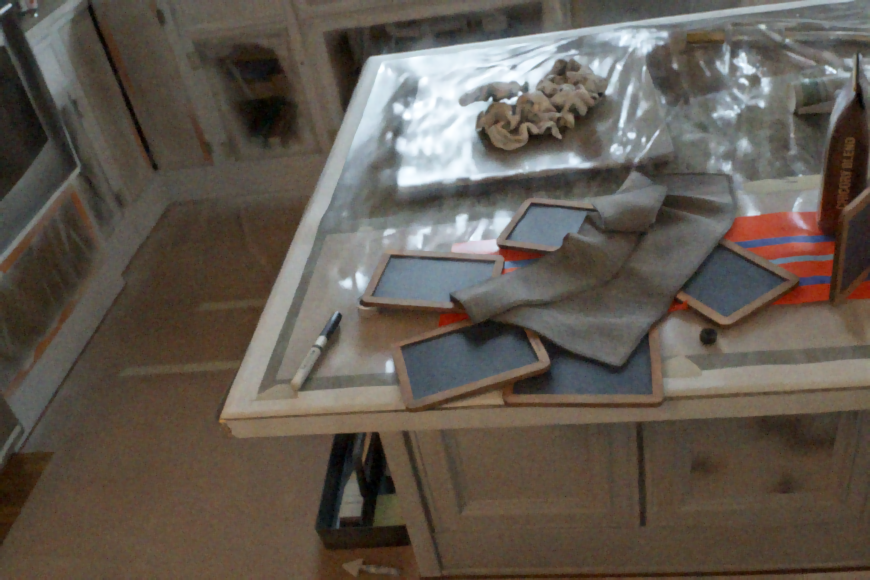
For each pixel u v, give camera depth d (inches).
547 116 54.63
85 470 90.49
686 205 46.22
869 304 37.88
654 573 68.98
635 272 42.01
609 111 56.30
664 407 35.79
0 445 86.41
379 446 83.11
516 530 68.01
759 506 62.19
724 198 46.43
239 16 117.16
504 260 45.22
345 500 79.45
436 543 69.96
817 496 61.45
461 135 57.37
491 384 37.21
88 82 118.48
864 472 59.20
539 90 56.86
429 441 61.90
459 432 61.56
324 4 114.90
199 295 114.29
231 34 119.64
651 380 36.22
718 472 61.24
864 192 35.92
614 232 43.78
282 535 78.75
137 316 112.88
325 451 86.49
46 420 98.46
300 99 125.13
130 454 91.29
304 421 38.69
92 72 119.70
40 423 98.21
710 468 61.07
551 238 45.86
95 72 120.46
